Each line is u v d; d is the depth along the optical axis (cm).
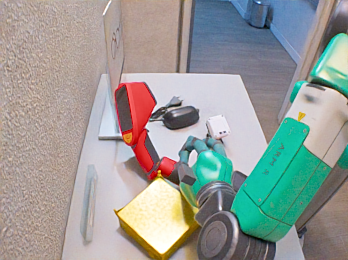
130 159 59.3
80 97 60.2
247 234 26.0
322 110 23.0
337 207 145.4
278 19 307.5
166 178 51.3
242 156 61.4
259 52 280.6
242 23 340.0
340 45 24.4
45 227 37.5
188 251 44.9
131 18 129.5
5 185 26.9
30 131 34.2
